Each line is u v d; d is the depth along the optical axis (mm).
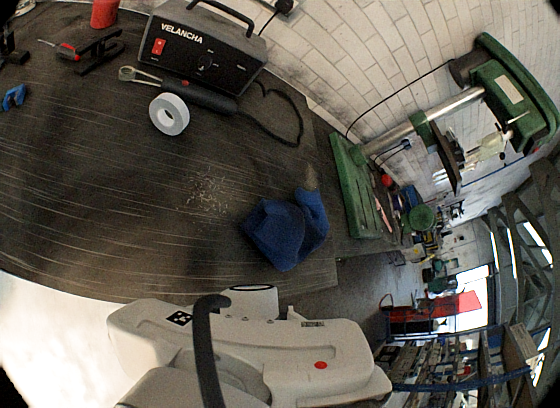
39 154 98
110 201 180
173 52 251
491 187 2099
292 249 300
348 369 71
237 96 421
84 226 144
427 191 1955
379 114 834
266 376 68
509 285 4048
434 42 407
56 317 95
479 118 727
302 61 578
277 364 79
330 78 651
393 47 482
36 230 84
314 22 431
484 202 3244
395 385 875
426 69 538
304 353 92
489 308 4486
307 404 57
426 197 2180
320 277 402
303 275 370
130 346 63
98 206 166
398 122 880
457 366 686
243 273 286
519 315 1454
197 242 254
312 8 383
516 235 2324
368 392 59
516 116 224
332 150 766
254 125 426
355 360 77
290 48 525
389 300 2594
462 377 982
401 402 2022
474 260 6336
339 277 1856
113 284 151
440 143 425
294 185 449
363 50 518
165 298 192
